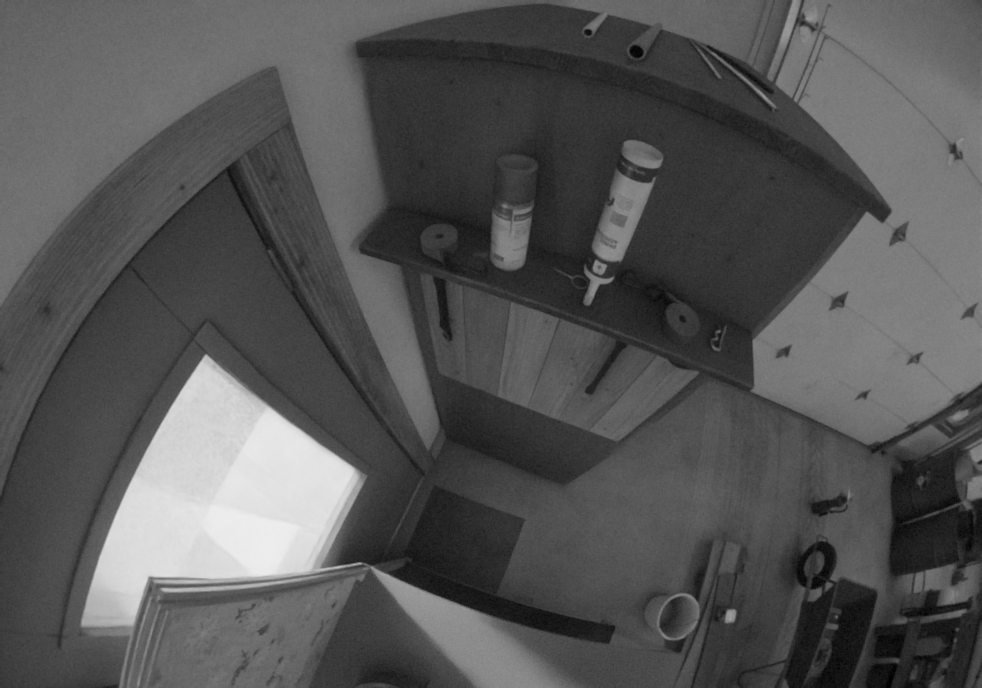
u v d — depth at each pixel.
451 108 0.471
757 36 0.720
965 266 0.557
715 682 1.170
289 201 0.446
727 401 2.336
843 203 0.288
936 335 0.932
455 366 1.209
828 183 0.285
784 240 0.392
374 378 0.950
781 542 1.708
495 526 1.920
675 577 1.694
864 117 0.631
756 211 0.387
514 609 1.482
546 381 1.033
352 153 0.553
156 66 0.175
